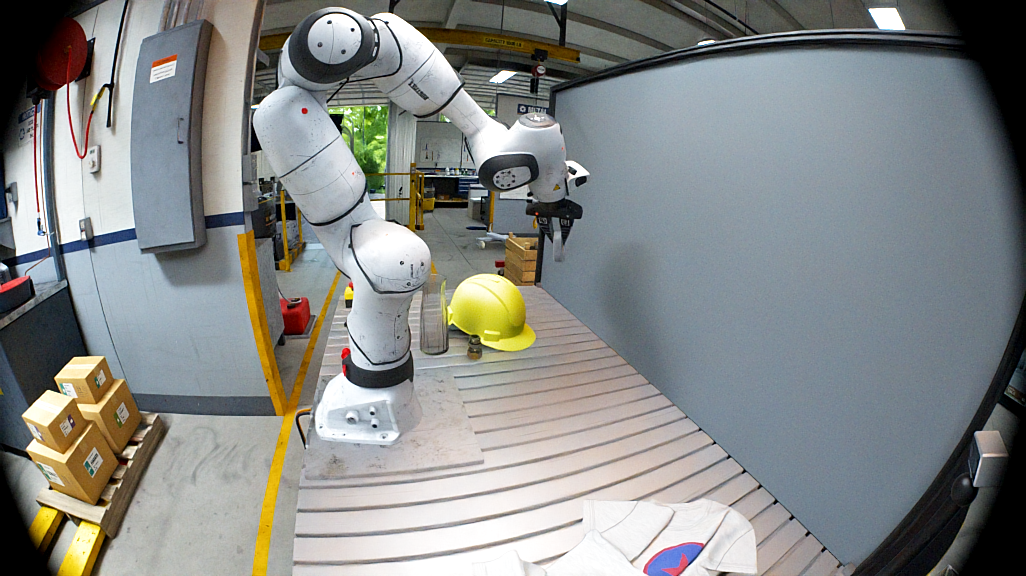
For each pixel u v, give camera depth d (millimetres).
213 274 1275
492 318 978
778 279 505
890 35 179
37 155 545
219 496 1044
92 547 424
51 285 757
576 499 526
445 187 9773
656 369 845
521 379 863
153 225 992
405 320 590
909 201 248
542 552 428
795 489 433
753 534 409
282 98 343
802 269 455
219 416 1500
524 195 5703
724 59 522
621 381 871
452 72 485
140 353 1218
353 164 453
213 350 1385
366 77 442
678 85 664
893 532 210
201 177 1102
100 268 985
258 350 1471
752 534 409
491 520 481
